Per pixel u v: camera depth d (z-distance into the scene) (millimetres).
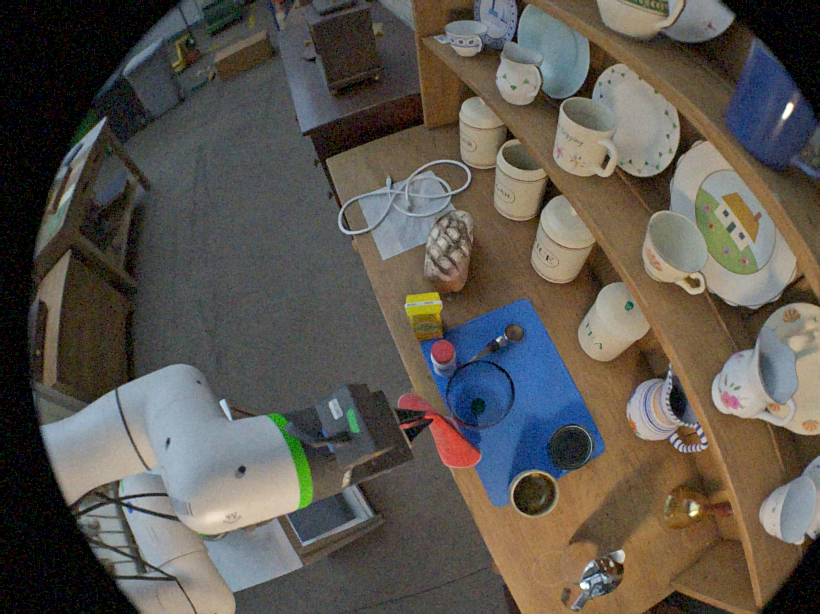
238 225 1998
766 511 296
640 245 462
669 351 415
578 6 300
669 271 388
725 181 351
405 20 1182
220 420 316
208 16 3260
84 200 1320
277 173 2135
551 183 810
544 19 483
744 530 317
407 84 948
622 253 458
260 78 2690
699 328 417
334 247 1896
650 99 401
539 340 748
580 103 455
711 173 362
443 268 715
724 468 352
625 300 622
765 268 332
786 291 322
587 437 646
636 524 605
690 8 231
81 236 1283
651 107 410
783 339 331
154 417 294
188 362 1694
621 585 559
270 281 1842
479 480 658
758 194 206
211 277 1876
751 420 368
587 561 489
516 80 514
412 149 953
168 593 318
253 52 2691
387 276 813
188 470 246
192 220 2054
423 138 969
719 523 572
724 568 449
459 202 878
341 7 707
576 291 786
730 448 359
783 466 333
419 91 933
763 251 333
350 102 928
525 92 531
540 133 542
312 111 926
